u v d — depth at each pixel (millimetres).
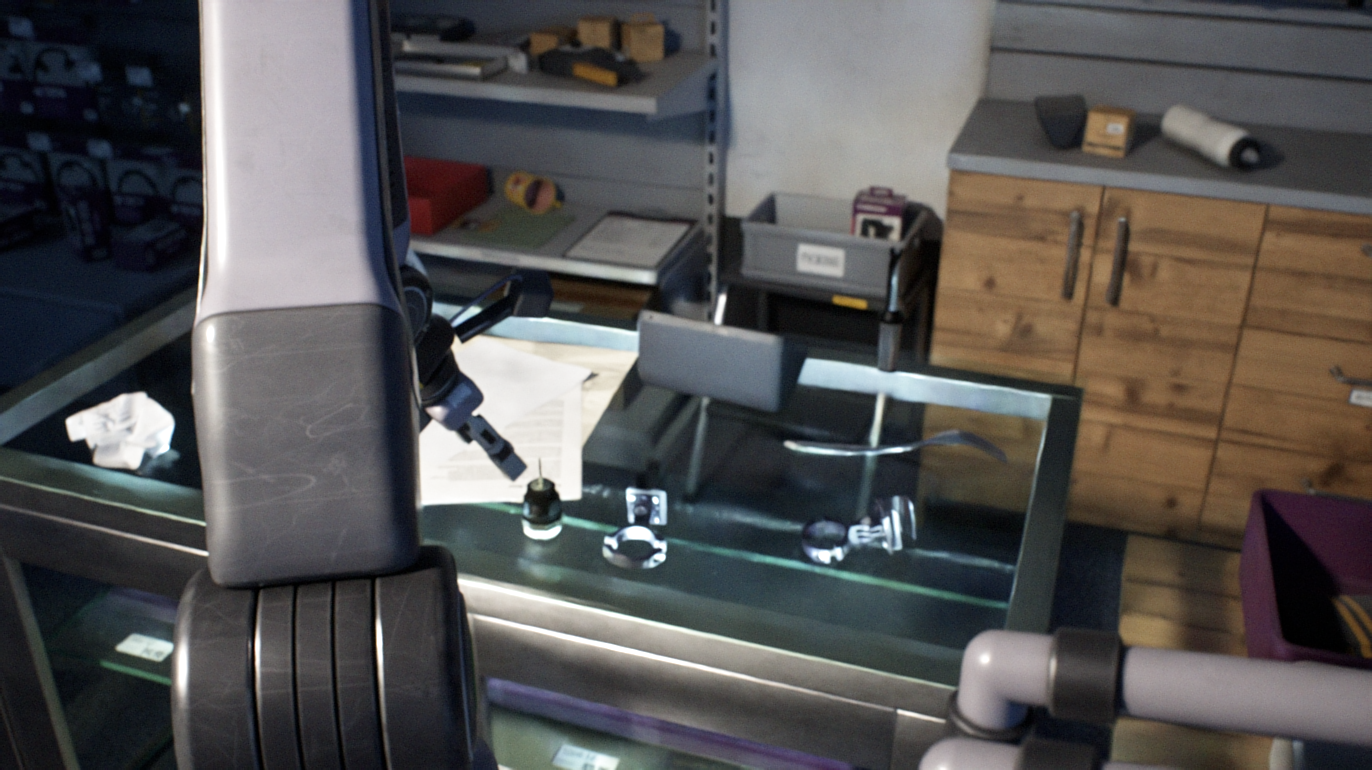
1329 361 2333
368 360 436
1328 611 1222
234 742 408
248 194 449
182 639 415
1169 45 2573
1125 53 2608
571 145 3113
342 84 463
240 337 431
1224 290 2341
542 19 2994
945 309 2537
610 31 2826
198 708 407
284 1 467
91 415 1142
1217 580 1300
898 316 1241
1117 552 2712
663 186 3084
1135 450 2535
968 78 2767
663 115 2646
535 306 796
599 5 2934
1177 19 2547
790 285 2773
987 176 2393
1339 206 2194
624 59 2828
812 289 2753
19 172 3505
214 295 437
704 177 3036
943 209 2914
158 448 1121
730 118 2985
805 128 2937
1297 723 293
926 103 2821
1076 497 2622
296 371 432
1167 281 2368
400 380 443
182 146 3260
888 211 2704
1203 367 2416
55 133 3354
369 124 466
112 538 1092
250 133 454
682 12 2877
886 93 2840
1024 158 2356
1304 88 2525
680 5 2873
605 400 1213
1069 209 2370
